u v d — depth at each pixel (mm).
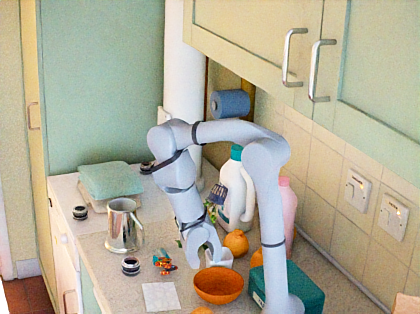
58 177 2086
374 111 889
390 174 1336
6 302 2758
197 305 1410
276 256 1129
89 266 1539
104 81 2109
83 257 1598
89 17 1993
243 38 1245
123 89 2151
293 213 1531
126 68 2124
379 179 1375
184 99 1877
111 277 1496
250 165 1069
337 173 1531
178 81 1854
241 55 1247
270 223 1108
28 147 2604
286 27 1084
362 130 911
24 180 2765
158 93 2215
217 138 1123
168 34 1815
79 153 2178
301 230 1724
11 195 2766
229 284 1457
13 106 2604
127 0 2024
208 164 2237
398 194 1318
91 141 2179
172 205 1261
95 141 2186
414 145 806
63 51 2002
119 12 2030
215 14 1353
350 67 928
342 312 1399
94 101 2123
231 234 1587
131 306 1394
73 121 2119
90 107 2125
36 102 2073
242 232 1580
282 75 1027
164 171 1212
